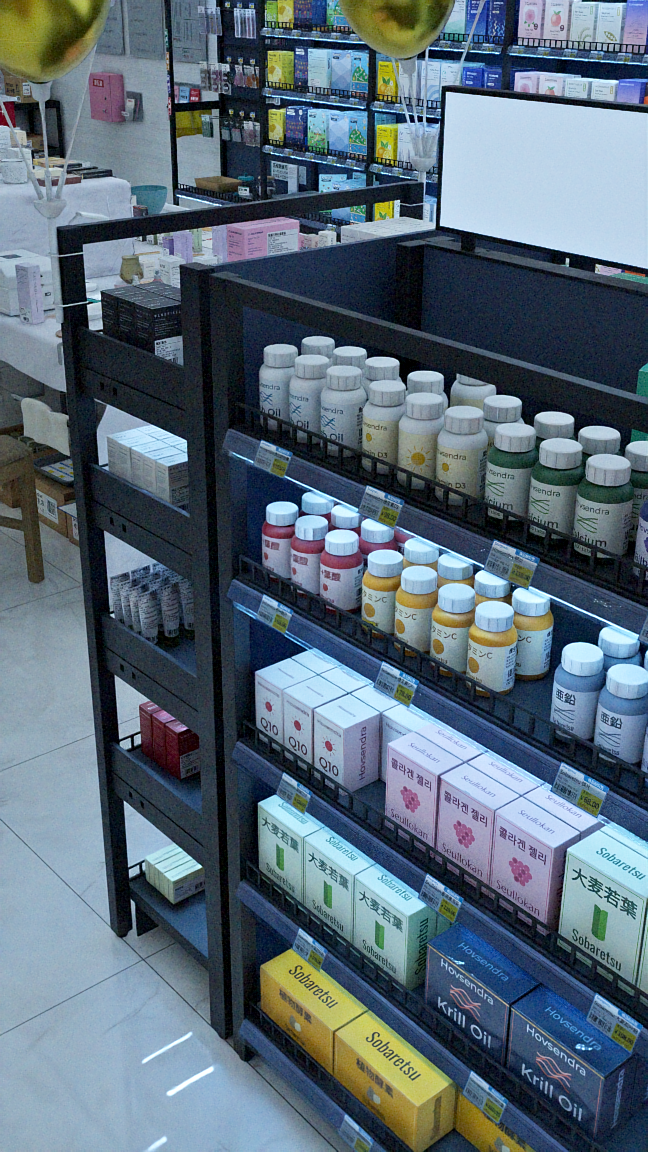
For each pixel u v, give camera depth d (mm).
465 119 1869
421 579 1696
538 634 1651
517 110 1793
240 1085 2352
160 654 2231
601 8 5391
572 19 5513
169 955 2654
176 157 7971
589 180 1732
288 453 1758
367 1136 2109
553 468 1454
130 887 2662
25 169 4693
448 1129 2112
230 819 2173
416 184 2518
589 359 1801
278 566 1924
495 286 1898
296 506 1919
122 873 2631
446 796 1751
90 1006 2525
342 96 6686
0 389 6093
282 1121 2280
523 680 1684
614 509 1407
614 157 1692
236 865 2202
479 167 1874
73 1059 2404
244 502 1924
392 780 1835
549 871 1629
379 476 1678
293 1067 2241
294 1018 2256
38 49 1741
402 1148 2086
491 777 1749
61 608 4058
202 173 8482
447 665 1647
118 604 2366
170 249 4995
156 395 2006
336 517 1894
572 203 1764
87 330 2119
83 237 2105
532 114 1775
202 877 2642
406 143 6458
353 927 2029
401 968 1951
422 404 1593
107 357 2090
